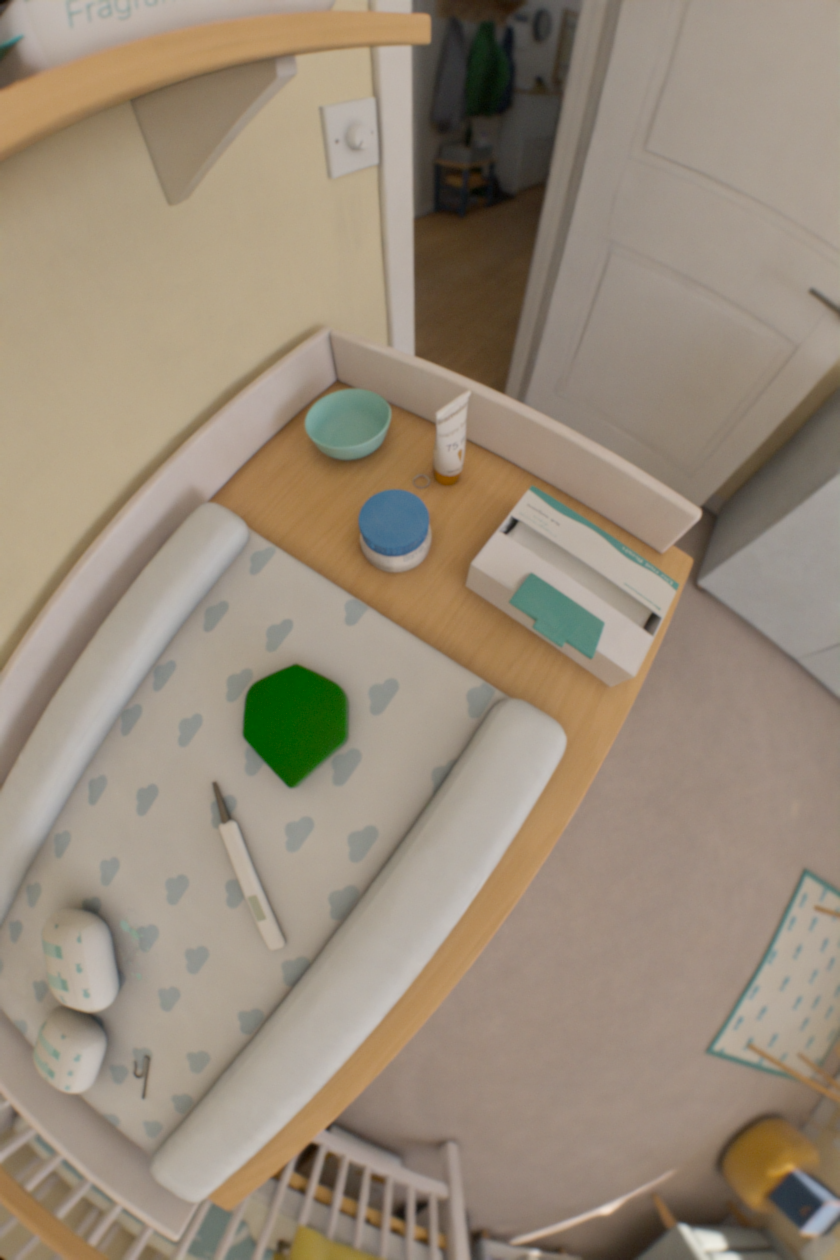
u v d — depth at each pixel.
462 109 1.659
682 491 1.394
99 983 0.236
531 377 1.423
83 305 0.222
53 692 0.374
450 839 0.303
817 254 0.499
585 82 0.468
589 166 0.655
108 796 0.331
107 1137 0.193
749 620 1.297
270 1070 0.231
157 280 0.262
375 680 0.372
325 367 0.488
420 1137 0.811
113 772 0.338
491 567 0.379
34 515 0.295
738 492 1.329
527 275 2.102
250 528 0.450
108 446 0.332
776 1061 0.724
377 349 0.434
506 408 0.408
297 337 0.458
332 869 0.321
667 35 0.273
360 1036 0.252
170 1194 0.168
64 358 0.238
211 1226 0.340
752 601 1.219
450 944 0.322
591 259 0.895
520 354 1.402
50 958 0.225
